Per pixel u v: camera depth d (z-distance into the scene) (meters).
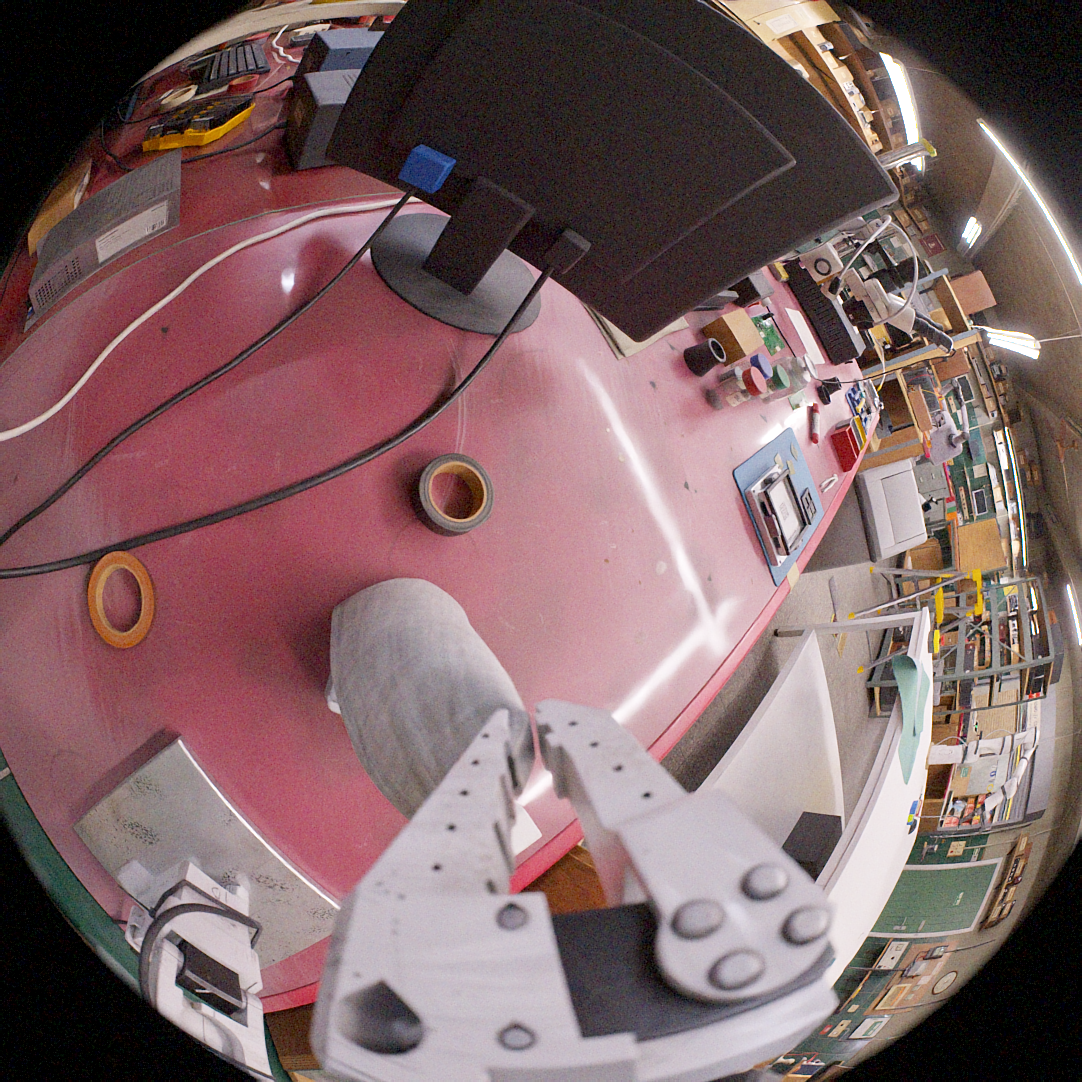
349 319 0.281
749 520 0.507
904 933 1.306
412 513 0.288
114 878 0.080
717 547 0.459
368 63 0.126
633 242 0.244
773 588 0.516
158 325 0.192
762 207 0.193
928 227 3.121
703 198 0.195
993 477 4.151
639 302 0.307
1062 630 2.301
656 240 0.237
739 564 0.479
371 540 0.270
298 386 0.255
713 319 0.574
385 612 0.201
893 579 2.791
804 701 1.604
